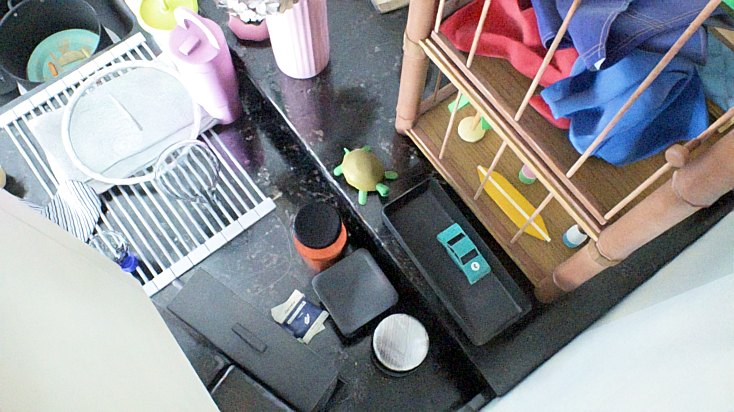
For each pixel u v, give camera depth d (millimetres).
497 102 708
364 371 1037
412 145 1012
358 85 1050
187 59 979
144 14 1073
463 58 727
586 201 667
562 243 933
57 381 240
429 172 996
